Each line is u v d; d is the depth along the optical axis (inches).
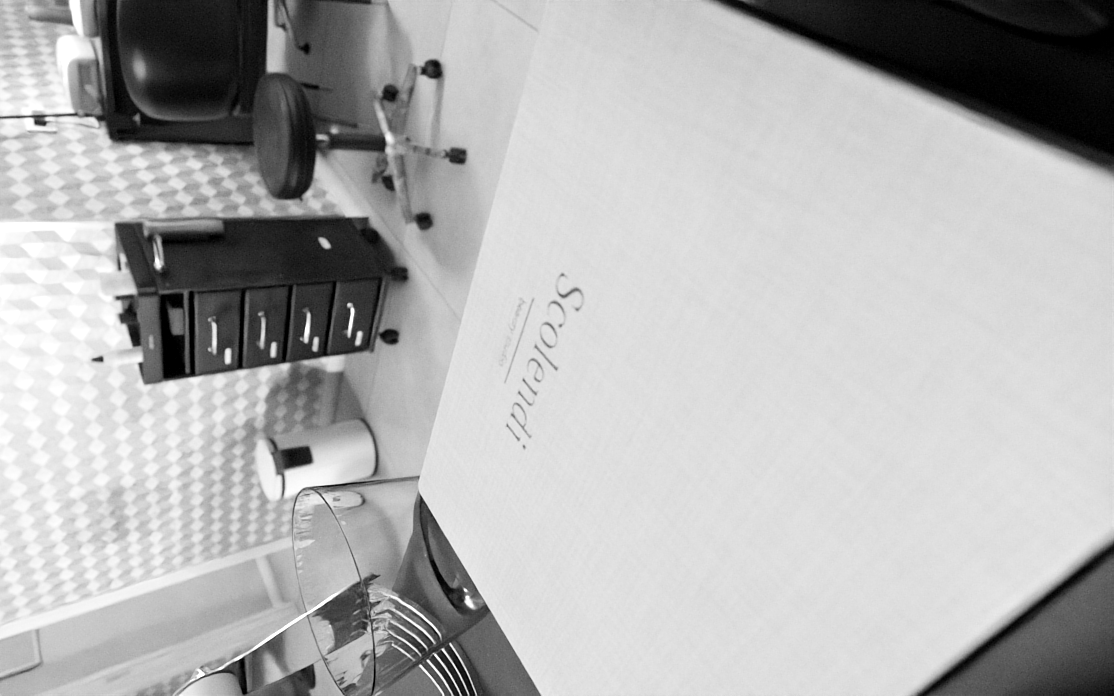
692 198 4.55
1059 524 3.13
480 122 72.70
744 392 4.45
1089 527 3.04
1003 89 5.16
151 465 108.43
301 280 80.92
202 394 104.61
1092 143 4.79
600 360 5.56
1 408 87.61
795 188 3.94
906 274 3.51
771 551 4.47
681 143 4.56
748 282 4.30
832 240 3.81
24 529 102.72
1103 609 5.15
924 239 3.41
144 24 69.27
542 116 5.68
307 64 109.81
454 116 76.68
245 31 76.97
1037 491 3.18
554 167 5.66
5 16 113.69
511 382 6.69
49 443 95.12
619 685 6.02
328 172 106.09
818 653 4.29
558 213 5.71
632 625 5.75
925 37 5.54
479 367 7.14
